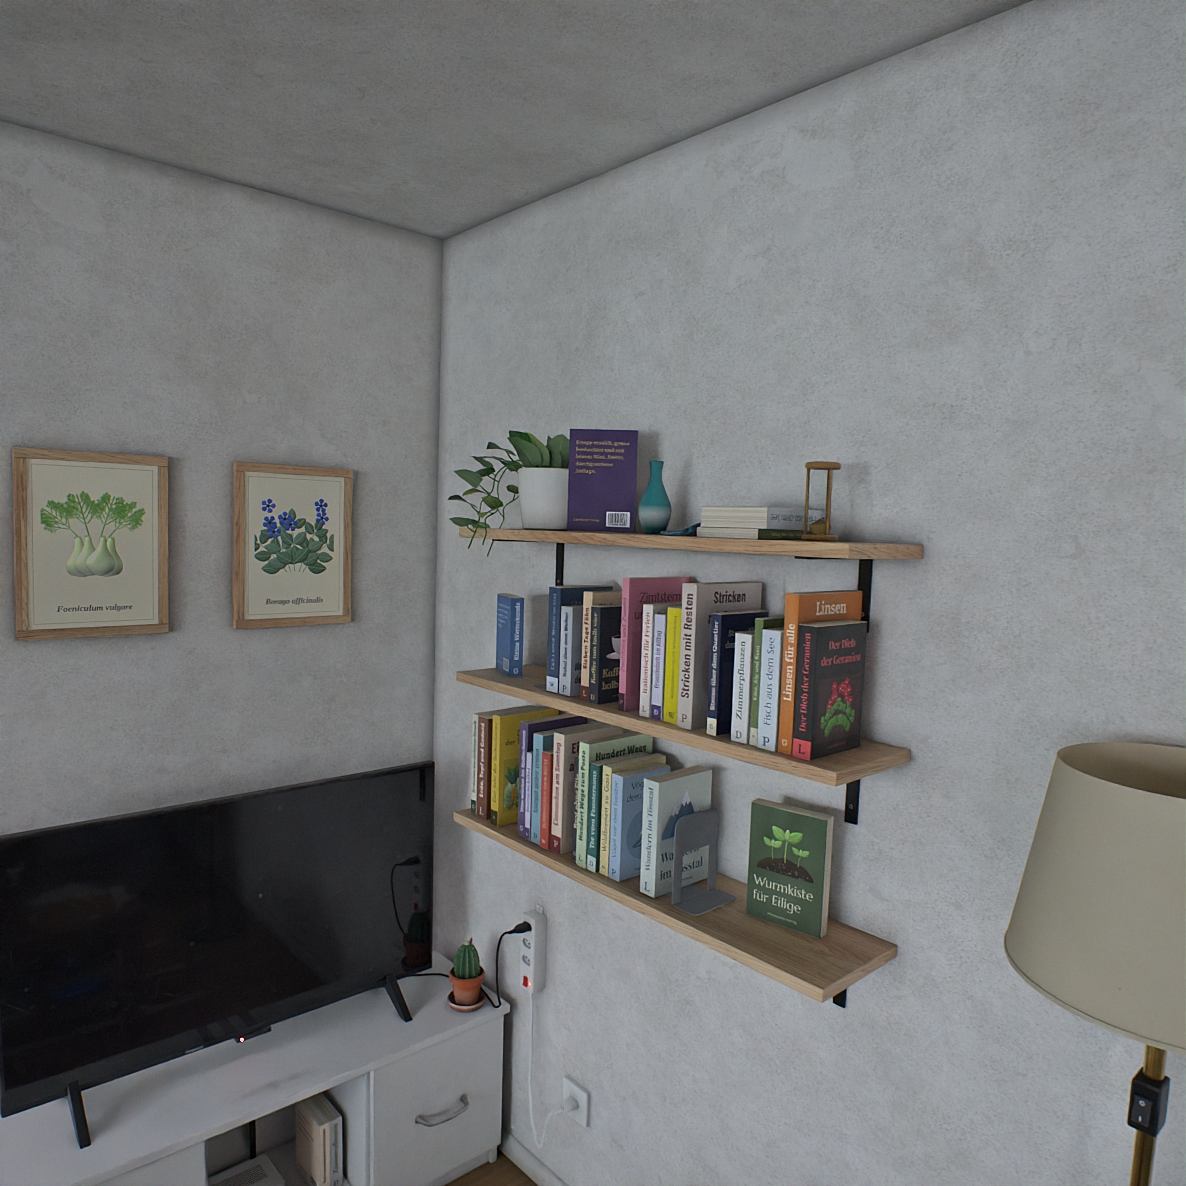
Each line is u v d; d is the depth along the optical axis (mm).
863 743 1415
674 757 1775
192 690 2020
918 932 1382
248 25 1337
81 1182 1530
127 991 1739
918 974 1383
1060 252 1193
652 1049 1845
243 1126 2084
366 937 2102
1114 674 1159
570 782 1762
